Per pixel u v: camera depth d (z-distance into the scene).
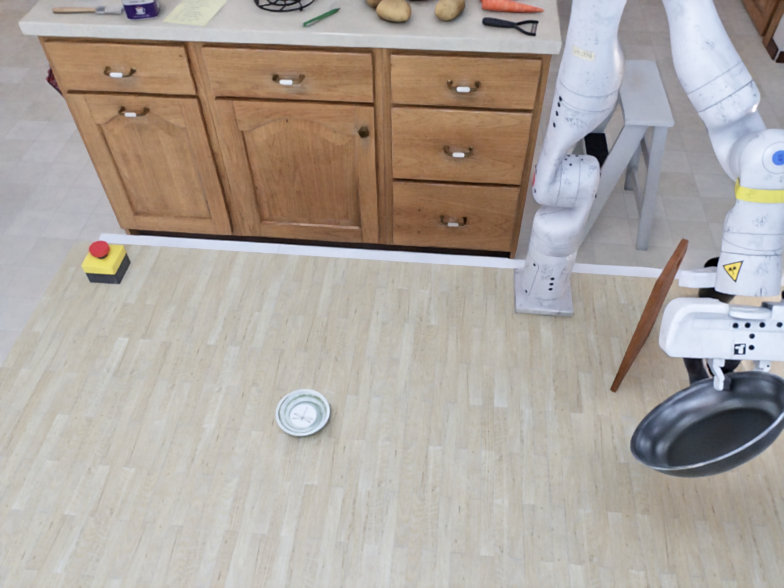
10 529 1.077
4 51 3.545
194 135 2.078
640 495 1.098
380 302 1.384
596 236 2.541
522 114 1.903
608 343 1.304
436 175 2.098
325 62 1.843
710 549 1.038
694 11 0.806
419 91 1.881
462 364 1.277
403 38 1.751
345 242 2.499
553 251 1.234
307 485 1.119
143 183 2.253
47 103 3.208
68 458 1.159
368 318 1.356
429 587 1.007
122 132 2.100
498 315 1.355
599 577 1.013
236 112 1.998
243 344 1.317
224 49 1.846
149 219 2.378
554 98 1.011
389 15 1.766
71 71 1.949
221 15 1.837
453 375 1.260
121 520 1.084
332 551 1.045
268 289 1.413
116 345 1.321
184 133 2.087
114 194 2.303
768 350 0.865
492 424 1.190
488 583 1.009
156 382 1.261
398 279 1.426
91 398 1.240
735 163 0.836
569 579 1.011
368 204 2.218
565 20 3.670
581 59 0.913
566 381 1.247
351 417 1.204
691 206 2.645
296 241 2.522
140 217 2.375
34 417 1.215
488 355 1.290
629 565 1.024
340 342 1.317
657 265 2.436
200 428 1.194
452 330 1.332
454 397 1.228
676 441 0.897
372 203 2.213
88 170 2.860
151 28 1.804
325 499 1.102
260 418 1.206
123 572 1.029
